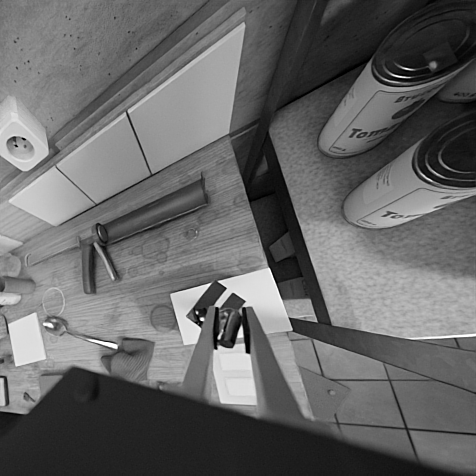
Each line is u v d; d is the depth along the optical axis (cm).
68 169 34.5
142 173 38.8
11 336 61.5
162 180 38.9
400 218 22.6
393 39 19.1
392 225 24.6
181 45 22.4
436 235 23.6
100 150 31.8
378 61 19.5
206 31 21.6
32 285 56.3
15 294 58.6
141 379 39.0
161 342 38.2
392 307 25.2
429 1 22.5
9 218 46.9
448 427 70.3
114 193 43.5
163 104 26.4
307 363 89.4
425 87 18.5
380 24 23.8
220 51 21.8
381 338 19.9
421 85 18.3
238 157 42.2
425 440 72.7
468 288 22.4
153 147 33.1
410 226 24.6
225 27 20.6
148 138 31.2
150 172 39.8
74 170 35.0
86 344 47.4
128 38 21.0
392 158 25.5
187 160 36.6
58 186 38.3
